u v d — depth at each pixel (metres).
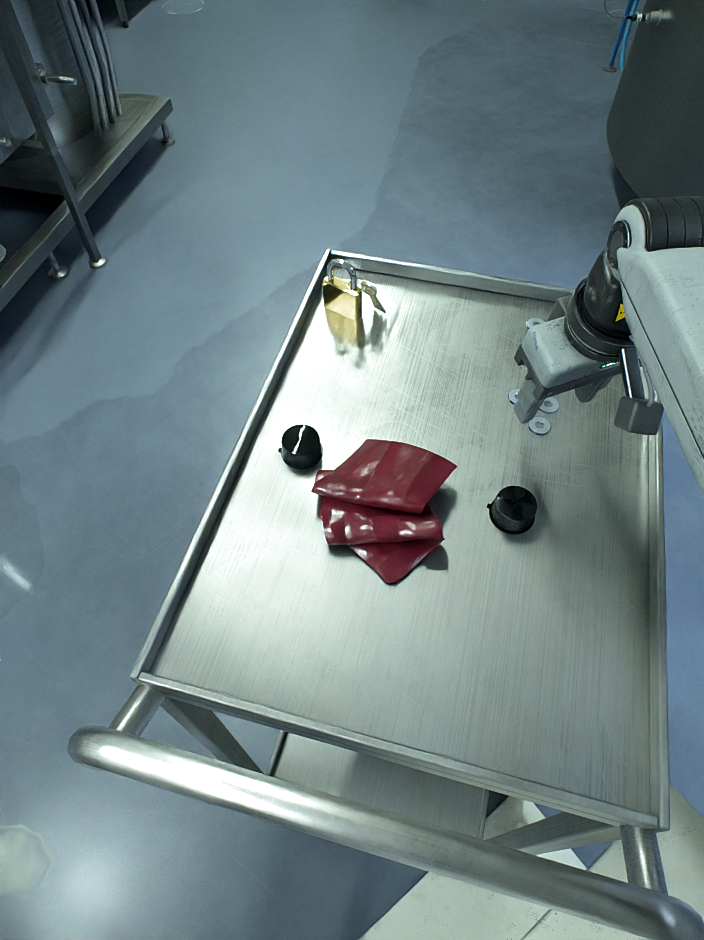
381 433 0.657
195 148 2.485
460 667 0.517
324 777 1.057
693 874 0.546
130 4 3.317
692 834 0.563
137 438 1.660
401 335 0.740
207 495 1.556
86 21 2.027
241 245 2.127
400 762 0.485
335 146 2.486
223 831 1.143
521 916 1.056
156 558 1.459
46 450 1.639
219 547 0.582
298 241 2.138
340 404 0.680
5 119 1.673
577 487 0.617
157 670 0.517
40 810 1.164
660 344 0.350
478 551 0.578
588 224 2.182
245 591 0.557
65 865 1.114
